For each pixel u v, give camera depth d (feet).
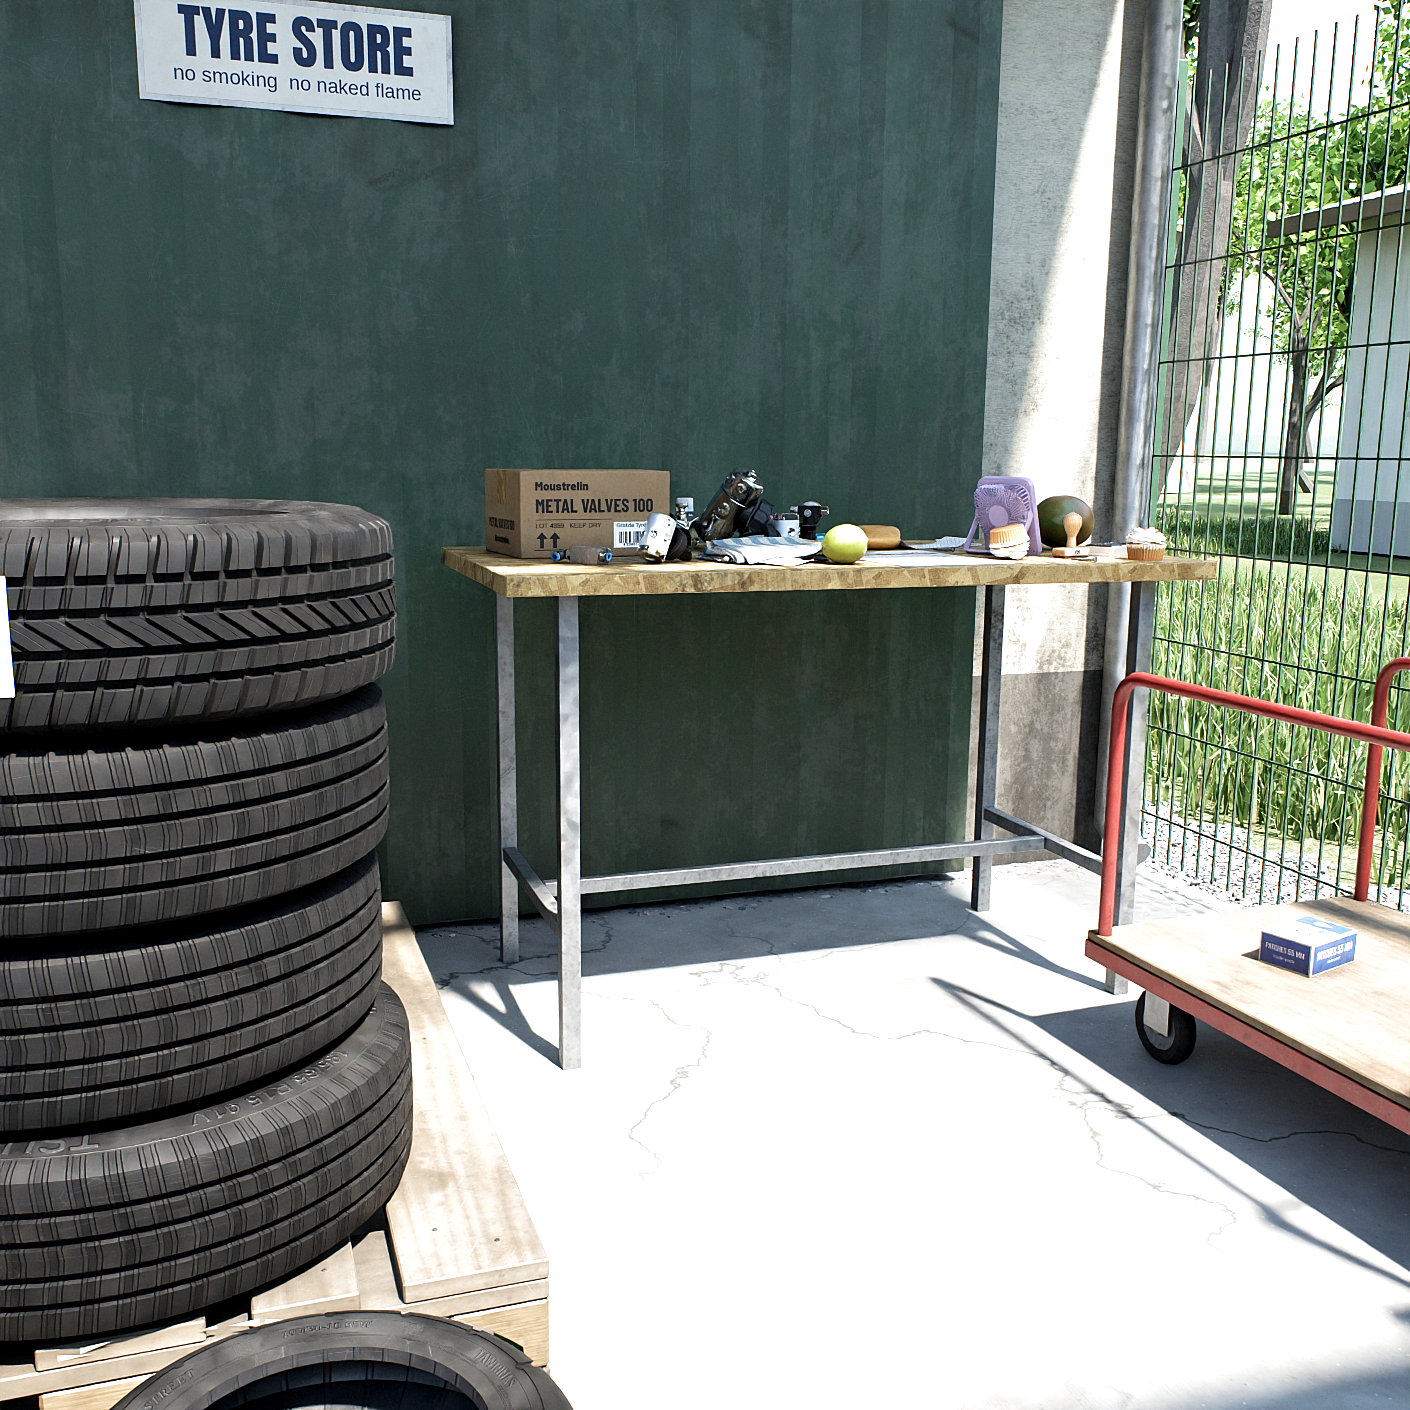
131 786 4.023
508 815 8.472
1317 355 106.305
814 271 9.159
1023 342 10.065
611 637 9.147
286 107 7.963
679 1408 4.663
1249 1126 6.650
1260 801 12.366
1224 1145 6.466
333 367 8.333
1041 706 10.659
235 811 4.230
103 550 3.846
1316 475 8.789
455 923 9.357
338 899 4.740
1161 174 9.835
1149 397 10.128
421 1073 6.043
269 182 8.007
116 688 3.936
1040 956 8.853
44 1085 4.115
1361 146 53.686
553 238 8.614
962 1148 6.413
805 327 9.200
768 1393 4.741
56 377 7.855
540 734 9.148
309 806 4.445
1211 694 6.490
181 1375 3.797
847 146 9.115
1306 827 11.974
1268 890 10.237
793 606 9.525
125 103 7.703
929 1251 5.588
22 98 7.552
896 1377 4.829
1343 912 7.787
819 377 9.316
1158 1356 4.956
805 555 7.354
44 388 7.832
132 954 4.165
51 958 4.091
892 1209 5.893
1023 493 7.939
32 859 3.953
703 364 9.021
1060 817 10.895
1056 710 10.709
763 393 9.221
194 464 8.175
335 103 8.041
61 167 7.693
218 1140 4.280
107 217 7.787
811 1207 5.902
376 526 4.683
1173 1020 7.183
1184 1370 4.882
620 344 8.836
